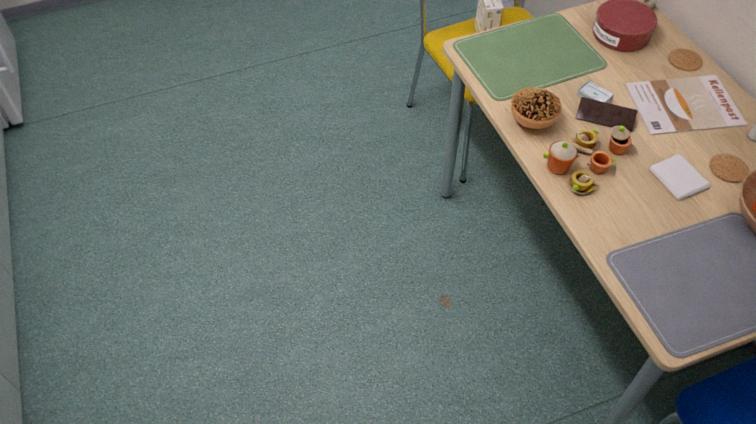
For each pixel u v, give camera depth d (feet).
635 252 5.570
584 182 5.923
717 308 5.244
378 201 9.044
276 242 8.678
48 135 9.908
